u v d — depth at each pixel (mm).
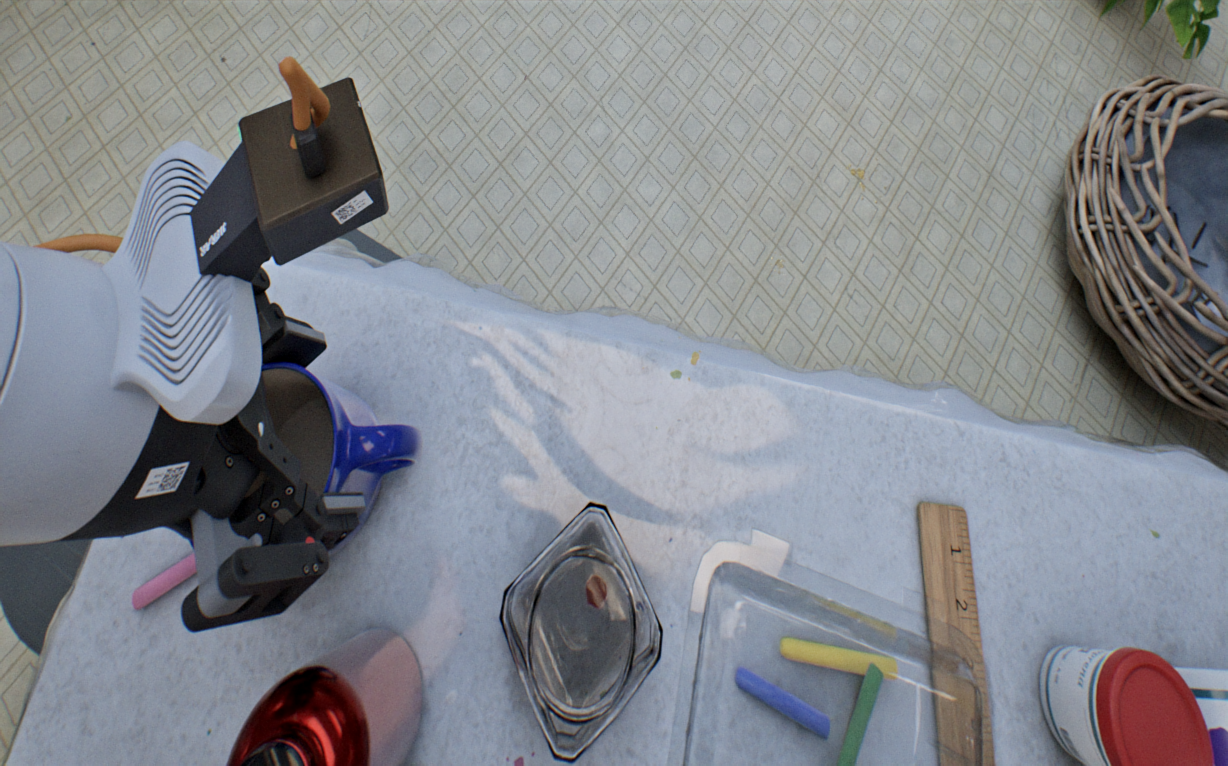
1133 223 1120
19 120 1228
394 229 1219
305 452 429
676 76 1404
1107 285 1185
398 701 345
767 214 1303
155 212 242
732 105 1391
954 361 1227
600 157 1315
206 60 1311
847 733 393
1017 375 1229
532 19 1423
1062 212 1370
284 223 221
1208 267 1330
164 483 243
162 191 244
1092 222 1171
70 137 1225
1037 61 1515
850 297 1255
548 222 1253
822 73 1444
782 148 1363
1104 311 1152
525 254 1225
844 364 1205
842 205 1327
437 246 1214
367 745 292
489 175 1277
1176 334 1078
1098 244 1159
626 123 1350
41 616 720
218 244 226
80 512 220
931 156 1391
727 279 1245
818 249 1286
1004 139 1425
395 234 1215
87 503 220
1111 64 1532
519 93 1352
